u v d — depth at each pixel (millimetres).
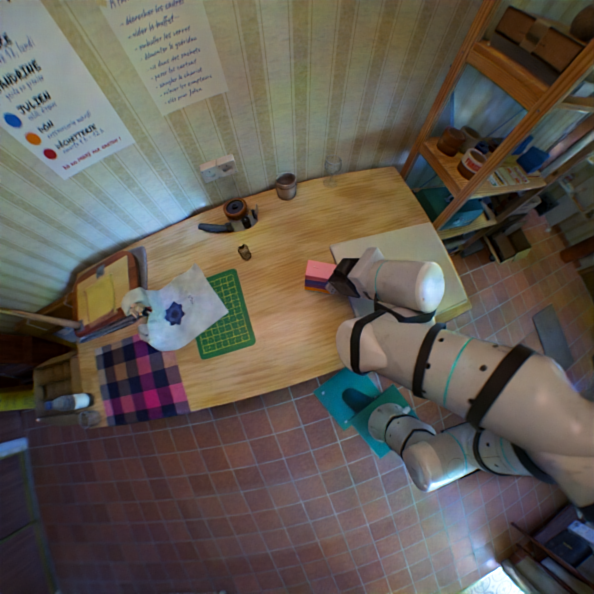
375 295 459
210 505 1209
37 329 1028
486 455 260
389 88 557
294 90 520
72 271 858
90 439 1315
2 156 313
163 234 896
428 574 976
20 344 1054
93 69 279
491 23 341
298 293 810
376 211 896
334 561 1063
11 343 988
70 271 849
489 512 1082
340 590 982
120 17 224
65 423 822
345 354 397
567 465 96
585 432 94
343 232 870
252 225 885
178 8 247
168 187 724
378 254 486
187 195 806
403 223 880
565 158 1245
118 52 275
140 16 236
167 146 562
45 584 841
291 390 1444
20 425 1286
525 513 1038
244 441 1353
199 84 418
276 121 620
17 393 940
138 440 1335
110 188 594
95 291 762
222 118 547
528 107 331
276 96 527
